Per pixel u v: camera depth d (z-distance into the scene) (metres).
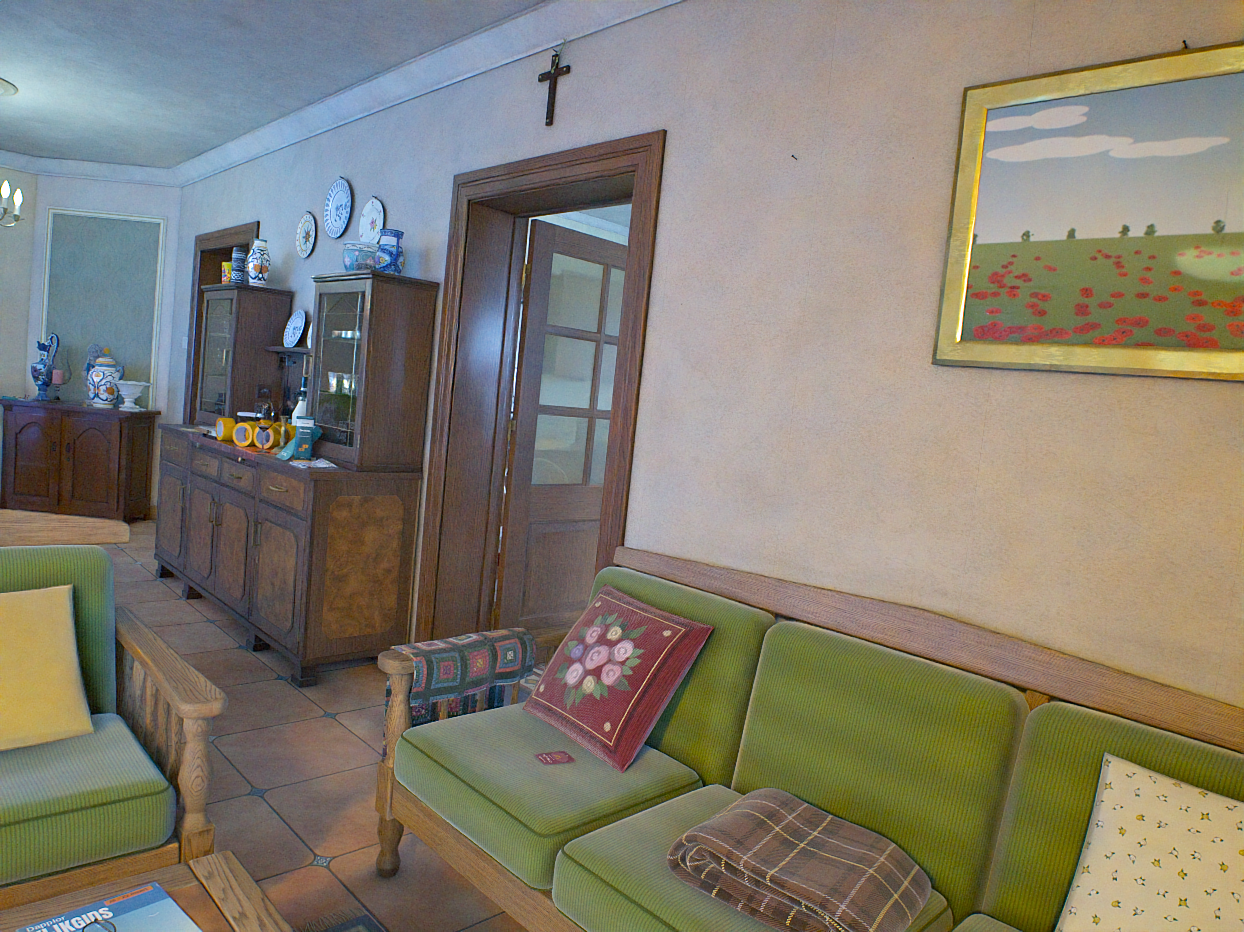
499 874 1.773
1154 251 1.649
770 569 2.327
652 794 1.873
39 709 1.726
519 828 1.693
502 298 3.584
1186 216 1.608
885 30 2.090
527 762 1.948
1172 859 1.228
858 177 2.144
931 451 1.996
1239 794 1.312
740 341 2.413
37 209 6.169
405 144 3.802
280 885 2.054
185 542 4.410
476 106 3.396
